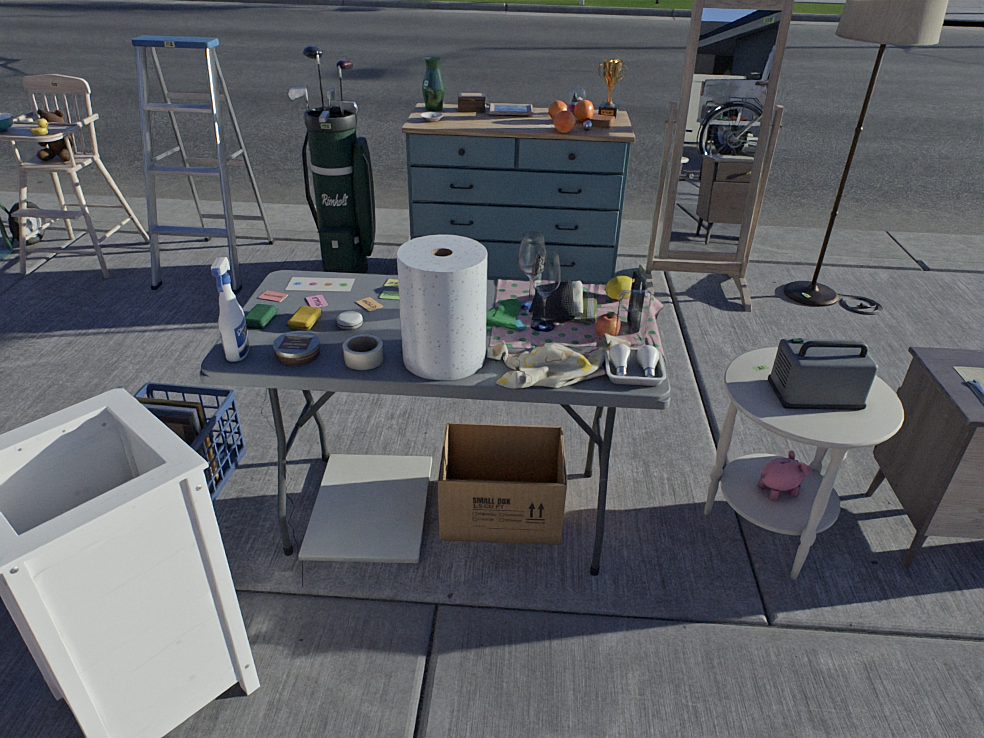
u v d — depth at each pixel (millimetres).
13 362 3205
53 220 4092
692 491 2604
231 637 1774
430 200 3573
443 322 1750
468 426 2483
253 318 2033
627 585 2241
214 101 3500
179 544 1556
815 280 3878
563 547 2366
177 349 3326
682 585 2246
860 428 1979
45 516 1673
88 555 1401
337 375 1853
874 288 4016
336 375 1853
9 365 3185
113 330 3455
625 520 2475
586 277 3745
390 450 2758
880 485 2653
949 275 4179
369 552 2301
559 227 3605
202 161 3971
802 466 2259
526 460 2564
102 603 1468
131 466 1777
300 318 2038
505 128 3405
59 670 1440
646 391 1824
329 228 3766
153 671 1642
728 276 4102
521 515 2305
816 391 2014
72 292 3767
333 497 2506
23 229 3834
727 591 2230
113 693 1580
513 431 2489
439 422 2910
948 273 4201
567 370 1865
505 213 3583
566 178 3468
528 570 2282
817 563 2333
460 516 2315
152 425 1598
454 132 3375
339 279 2308
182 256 4163
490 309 2166
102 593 1459
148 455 1668
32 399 2979
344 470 2624
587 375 1857
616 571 2286
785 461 2275
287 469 2654
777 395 2088
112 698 1583
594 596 2203
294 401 3008
